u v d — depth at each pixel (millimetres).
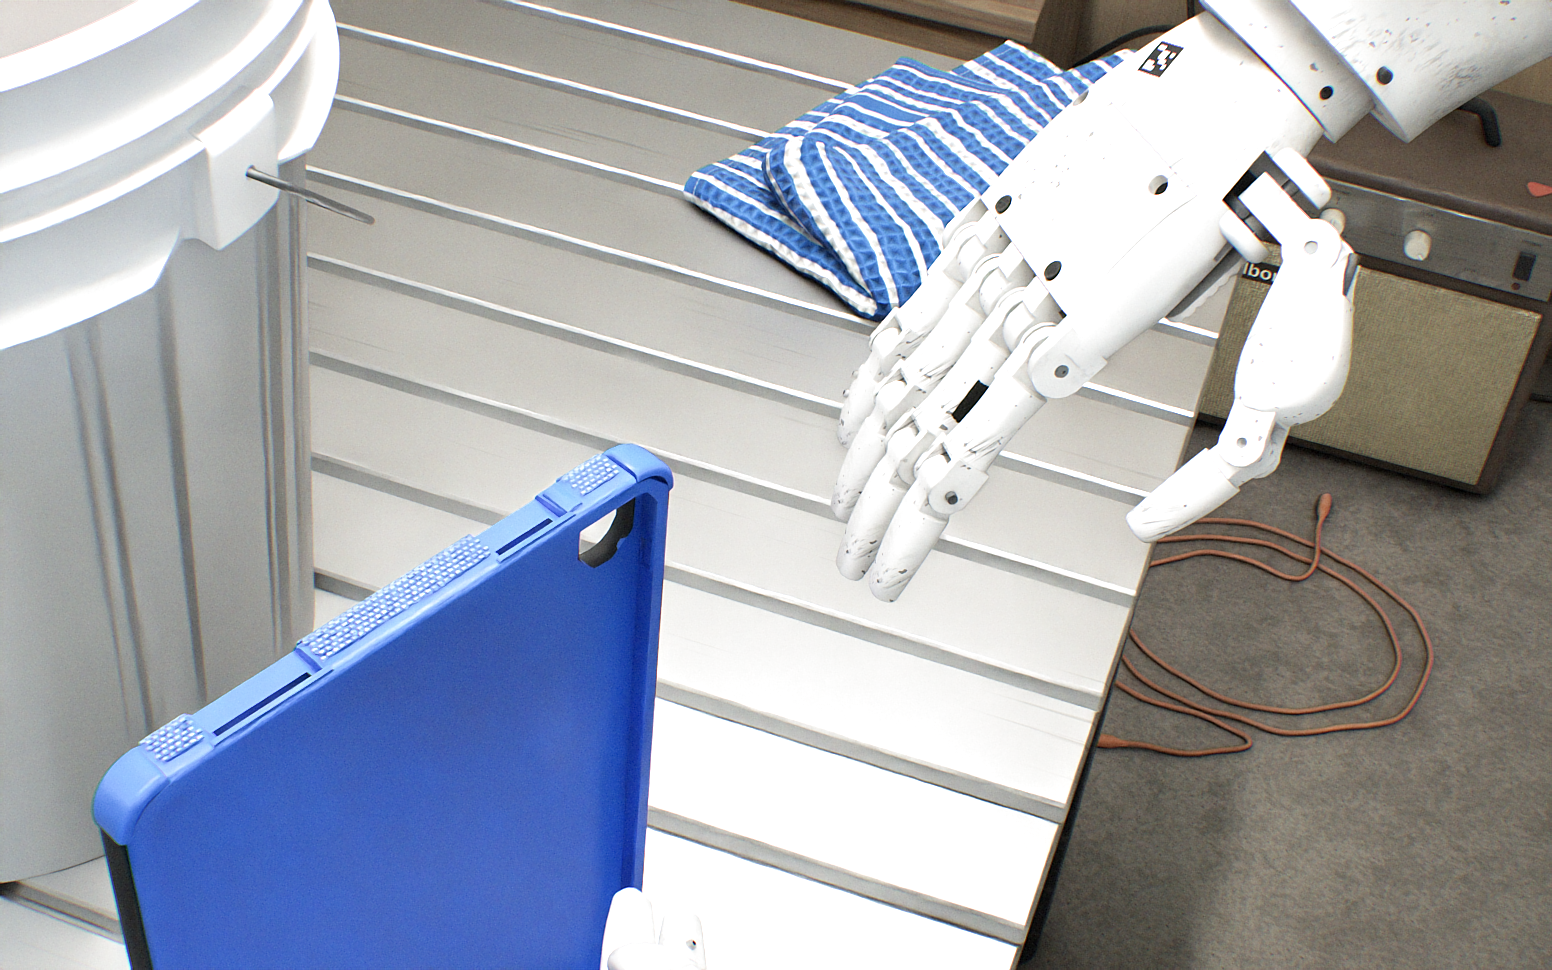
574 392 1046
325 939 663
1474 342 1990
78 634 754
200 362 724
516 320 1086
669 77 1233
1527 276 1923
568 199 1148
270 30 672
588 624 679
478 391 1041
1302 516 2090
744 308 1098
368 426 1019
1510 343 1979
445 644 626
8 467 688
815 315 1106
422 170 1156
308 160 1155
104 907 825
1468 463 2079
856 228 1086
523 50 1241
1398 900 1783
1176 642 1964
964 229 651
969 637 958
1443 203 1915
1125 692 1918
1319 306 566
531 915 754
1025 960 1713
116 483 722
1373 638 1986
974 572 985
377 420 1022
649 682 708
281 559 843
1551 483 2152
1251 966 1728
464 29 1251
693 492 1006
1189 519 578
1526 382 2009
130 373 697
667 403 1046
